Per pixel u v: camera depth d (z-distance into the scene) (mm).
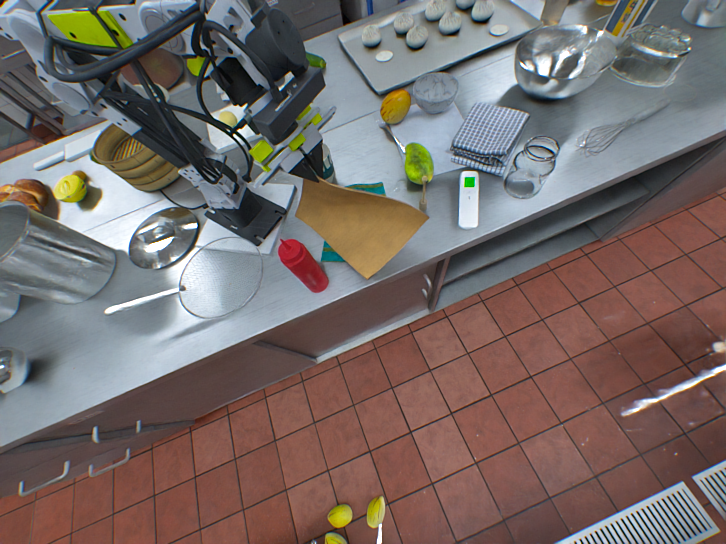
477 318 1393
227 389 1027
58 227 649
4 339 713
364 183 754
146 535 1217
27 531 1290
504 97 811
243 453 1295
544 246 1323
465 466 1157
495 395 1246
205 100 1021
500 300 1413
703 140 668
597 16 900
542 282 1420
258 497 1216
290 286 658
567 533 1032
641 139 686
